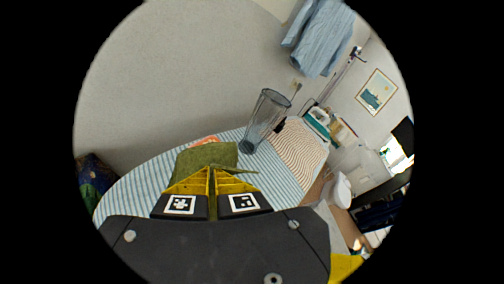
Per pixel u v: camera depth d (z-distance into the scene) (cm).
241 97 52.1
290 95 79.0
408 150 63.6
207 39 23.4
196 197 6.8
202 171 12.7
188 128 47.1
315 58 39.6
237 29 24.7
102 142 21.3
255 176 32.0
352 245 89.8
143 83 21.8
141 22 10.3
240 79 42.8
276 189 31.3
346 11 18.7
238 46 30.1
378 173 114.2
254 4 19.0
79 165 13.0
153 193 19.1
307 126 70.1
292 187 33.6
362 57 93.4
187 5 12.9
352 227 114.9
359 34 52.2
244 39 28.7
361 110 126.5
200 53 25.8
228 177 11.0
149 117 30.6
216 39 24.7
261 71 45.1
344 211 135.3
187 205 5.8
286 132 53.8
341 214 129.4
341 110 156.1
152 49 17.0
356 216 113.5
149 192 18.8
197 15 16.3
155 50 17.7
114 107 19.3
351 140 118.9
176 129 42.9
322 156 52.7
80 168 12.9
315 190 147.7
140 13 8.5
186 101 36.3
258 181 31.2
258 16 23.0
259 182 31.1
